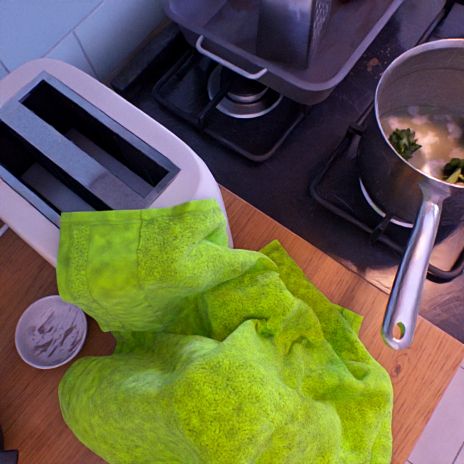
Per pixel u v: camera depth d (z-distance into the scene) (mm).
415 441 441
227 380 311
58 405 477
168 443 365
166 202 346
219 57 516
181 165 357
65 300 338
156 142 367
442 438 1237
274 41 555
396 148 506
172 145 365
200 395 309
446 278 495
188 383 314
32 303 521
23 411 477
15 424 473
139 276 325
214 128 605
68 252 332
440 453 1224
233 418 301
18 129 381
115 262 325
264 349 370
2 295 527
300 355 395
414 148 513
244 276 403
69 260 329
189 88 633
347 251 528
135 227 335
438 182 396
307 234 539
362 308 492
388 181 448
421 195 427
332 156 558
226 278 376
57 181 441
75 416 398
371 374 403
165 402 319
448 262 514
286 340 406
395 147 507
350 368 431
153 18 644
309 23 510
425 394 456
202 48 522
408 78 485
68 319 503
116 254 328
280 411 312
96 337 501
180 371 334
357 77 620
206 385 311
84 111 391
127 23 606
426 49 447
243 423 300
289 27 526
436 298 500
